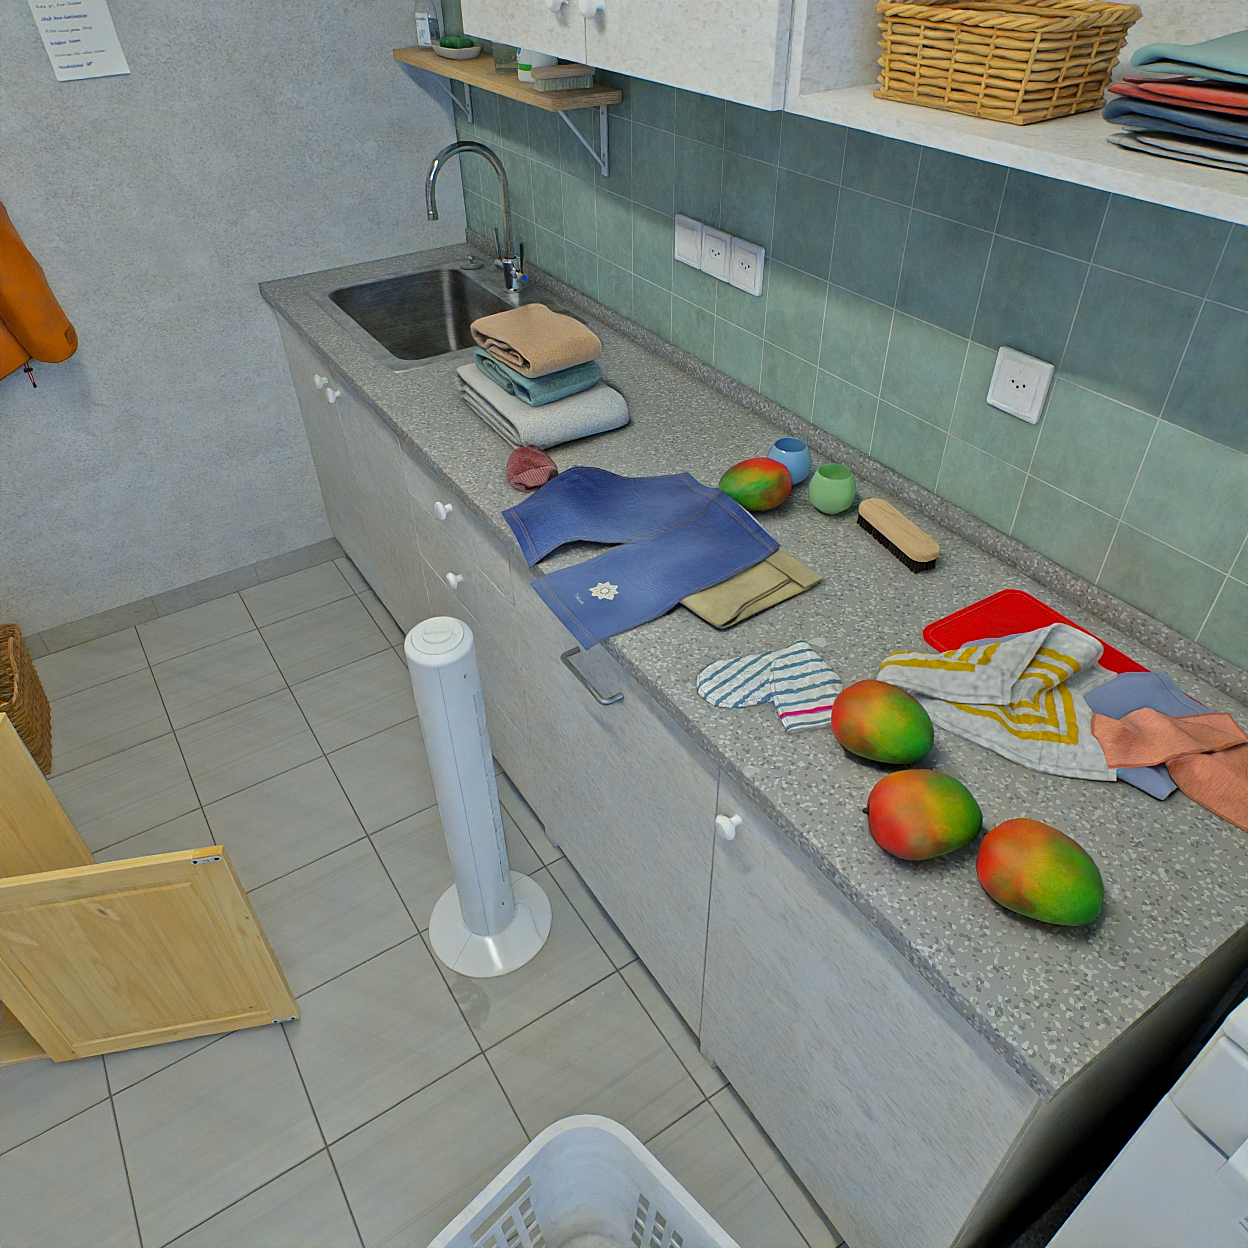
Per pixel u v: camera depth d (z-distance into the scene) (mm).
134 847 2121
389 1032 1777
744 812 1184
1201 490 1134
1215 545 1144
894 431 1533
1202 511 1143
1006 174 1204
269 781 2272
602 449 1716
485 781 1630
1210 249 1030
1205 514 1141
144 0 2008
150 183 2190
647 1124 1642
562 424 1685
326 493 2788
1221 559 1144
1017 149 840
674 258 1877
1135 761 1077
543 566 1428
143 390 2422
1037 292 1226
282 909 1991
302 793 2242
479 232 2609
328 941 1930
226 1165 1596
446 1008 1813
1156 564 1220
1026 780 1084
